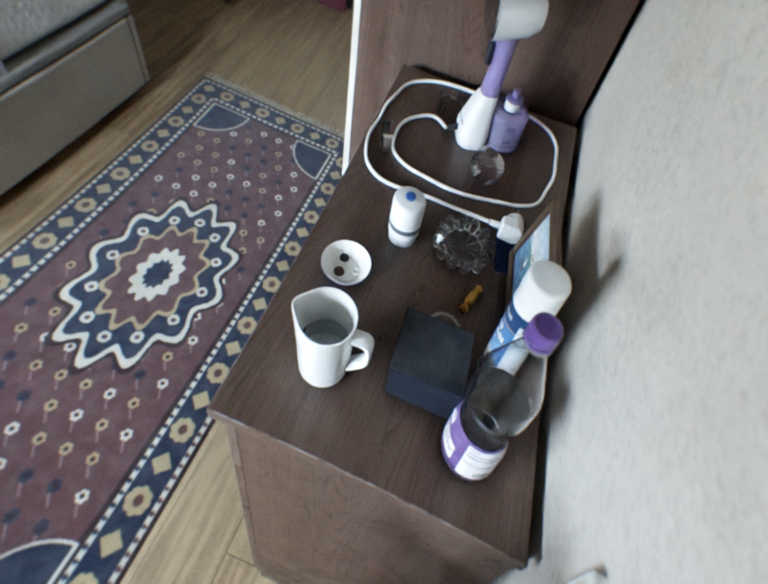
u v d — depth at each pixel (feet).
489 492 2.140
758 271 1.307
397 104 3.653
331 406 2.227
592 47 3.597
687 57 2.304
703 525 1.212
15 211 6.147
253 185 7.029
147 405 5.061
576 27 3.549
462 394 2.115
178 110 7.634
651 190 2.131
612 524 1.589
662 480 1.404
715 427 1.266
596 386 2.002
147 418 4.992
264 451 2.369
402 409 2.278
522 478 2.201
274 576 4.272
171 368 5.309
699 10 2.388
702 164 1.784
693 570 1.206
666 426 1.458
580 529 1.787
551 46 3.672
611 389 1.864
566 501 1.964
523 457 2.256
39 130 6.199
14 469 4.622
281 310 2.470
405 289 2.682
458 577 2.548
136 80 7.387
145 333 5.489
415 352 2.192
